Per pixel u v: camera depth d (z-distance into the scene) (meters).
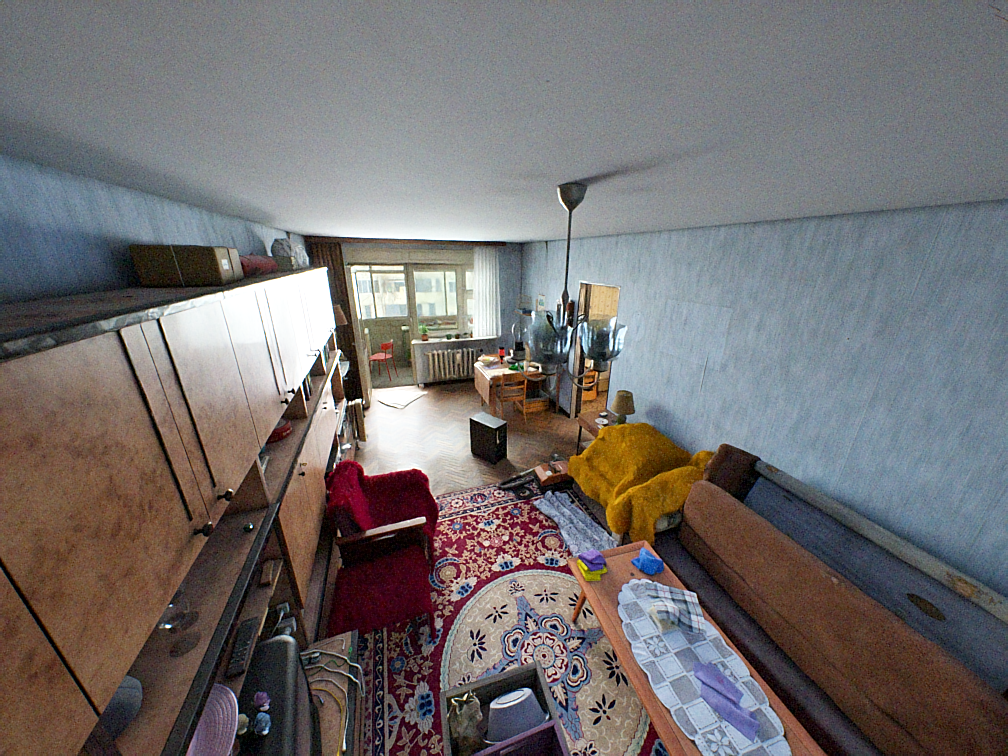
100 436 0.645
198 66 0.492
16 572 0.486
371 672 2.036
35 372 0.542
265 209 2.056
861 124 0.672
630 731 1.797
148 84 0.547
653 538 2.443
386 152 0.885
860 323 1.937
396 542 2.410
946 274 1.628
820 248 2.074
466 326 6.542
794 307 2.237
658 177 1.121
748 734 1.404
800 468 2.307
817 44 0.425
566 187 1.231
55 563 0.539
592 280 4.328
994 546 1.583
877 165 0.959
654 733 1.791
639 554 2.250
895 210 1.762
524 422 5.085
